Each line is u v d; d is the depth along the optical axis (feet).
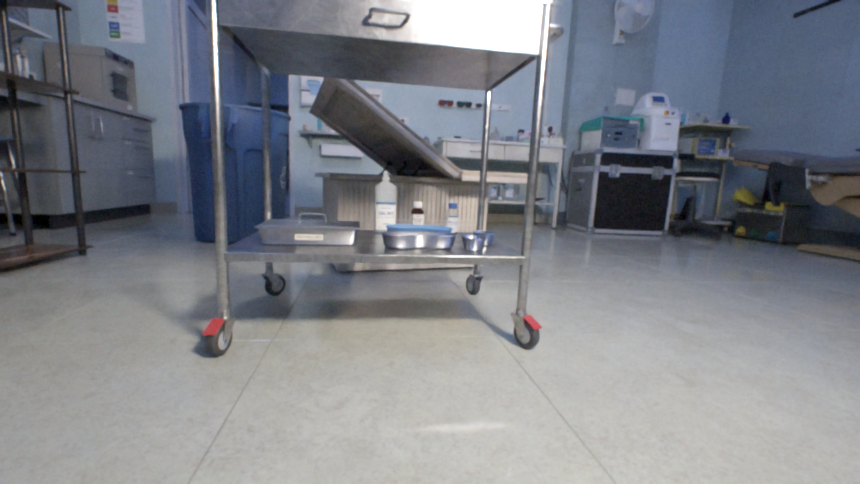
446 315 4.136
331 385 2.659
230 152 7.314
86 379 2.600
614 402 2.606
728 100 14.264
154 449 1.983
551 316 4.255
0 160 7.288
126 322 3.577
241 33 2.899
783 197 12.312
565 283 5.714
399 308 4.293
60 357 2.878
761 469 2.033
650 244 10.145
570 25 13.364
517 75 13.403
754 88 13.310
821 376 3.119
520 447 2.119
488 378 2.848
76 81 9.988
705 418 2.469
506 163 13.833
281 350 3.150
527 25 3.006
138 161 10.993
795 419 2.501
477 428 2.266
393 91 12.892
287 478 1.832
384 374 2.839
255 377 2.719
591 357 3.278
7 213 7.356
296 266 6.019
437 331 3.689
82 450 1.953
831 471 2.041
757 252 9.576
